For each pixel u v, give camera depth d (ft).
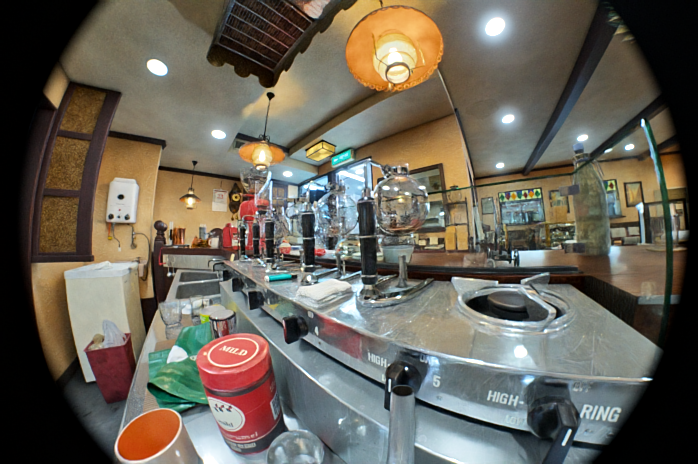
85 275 1.846
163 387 0.544
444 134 5.886
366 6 2.501
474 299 0.750
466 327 0.485
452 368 0.371
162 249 4.377
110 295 2.231
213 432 0.492
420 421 0.368
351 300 0.856
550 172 10.110
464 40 3.034
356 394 0.510
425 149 6.406
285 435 0.488
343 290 0.936
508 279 0.826
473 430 0.294
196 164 7.215
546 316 0.316
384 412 0.421
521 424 0.223
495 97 4.841
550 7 1.514
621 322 0.218
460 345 0.399
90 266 2.384
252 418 0.488
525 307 0.463
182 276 3.970
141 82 2.272
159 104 3.116
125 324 2.371
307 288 0.878
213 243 5.191
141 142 4.094
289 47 2.590
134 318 2.859
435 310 0.657
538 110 4.858
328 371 0.641
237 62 2.512
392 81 2.095
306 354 0.761
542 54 2.658
